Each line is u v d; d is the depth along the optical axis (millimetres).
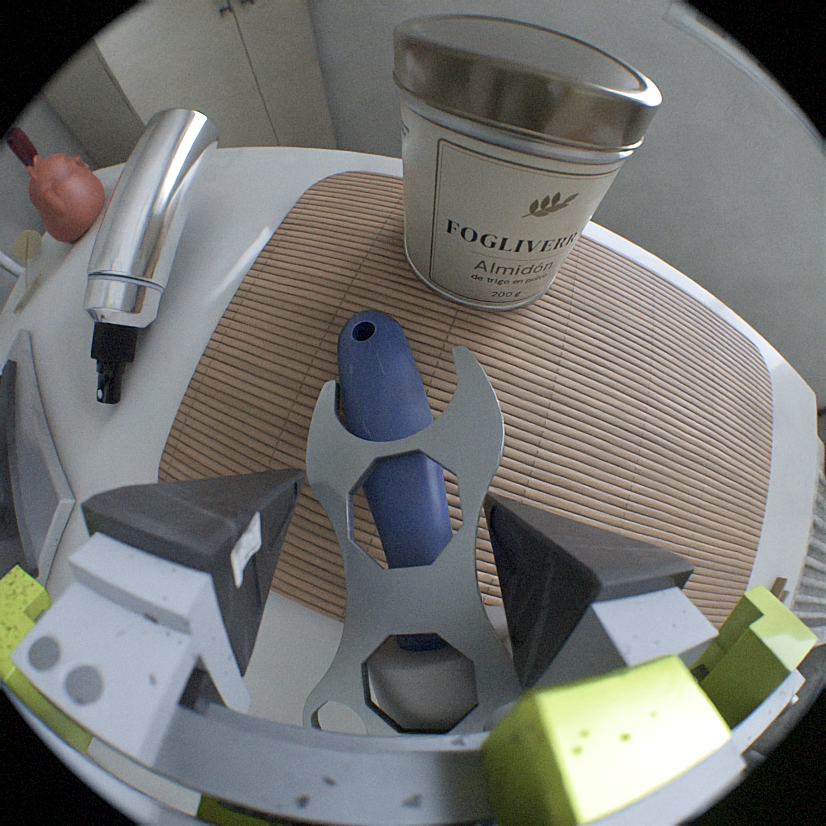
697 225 805
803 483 121
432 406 131
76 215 146
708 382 133
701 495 121
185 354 141
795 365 948
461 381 99
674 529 118
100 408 136
